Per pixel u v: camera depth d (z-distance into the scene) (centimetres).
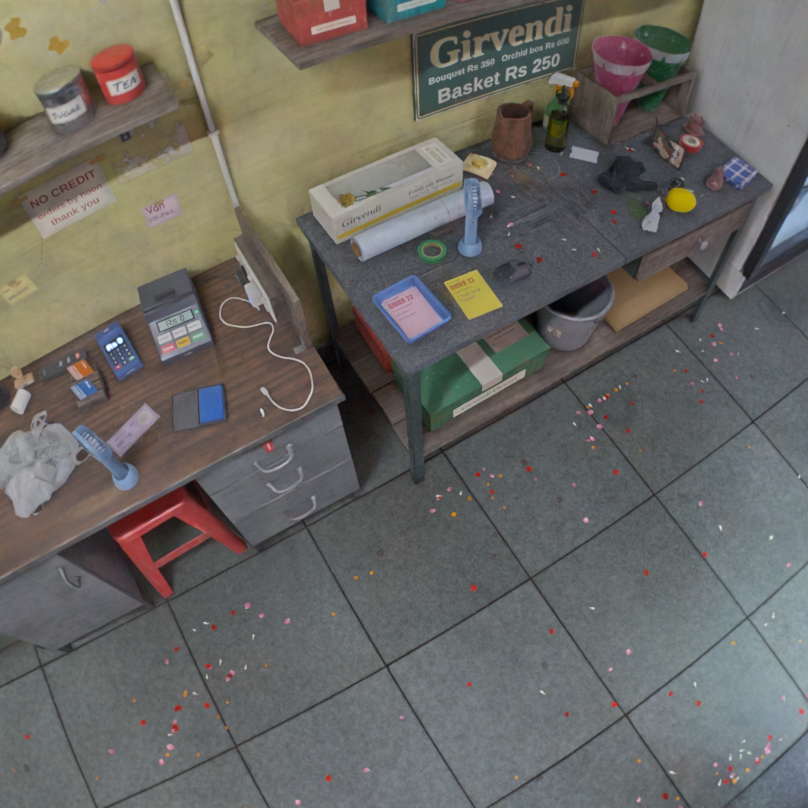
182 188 156.6
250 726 188.2
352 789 177.8
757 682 186.4
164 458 152.6
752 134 205.7
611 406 241.2
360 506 225.3
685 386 244.3
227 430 155.8
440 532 219.5
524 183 190.1
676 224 180.4
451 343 161.2
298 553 217.4
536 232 179.5
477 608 205.9
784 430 232.6
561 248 176.2
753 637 194.2
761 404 238.9
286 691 193.9
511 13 162.7
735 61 194.0
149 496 147.8
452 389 208.0
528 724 186.1
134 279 170.5
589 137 201.5
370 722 188.4
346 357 233.8
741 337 255.3
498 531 219.2
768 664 189.0
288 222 186.6
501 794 175.4
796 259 277.3
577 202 185.5
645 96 200.7
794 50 169.5
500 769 179.4
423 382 209.7
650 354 252.4
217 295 177.5
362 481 230.0
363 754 183.4
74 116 109.7
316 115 161.3
